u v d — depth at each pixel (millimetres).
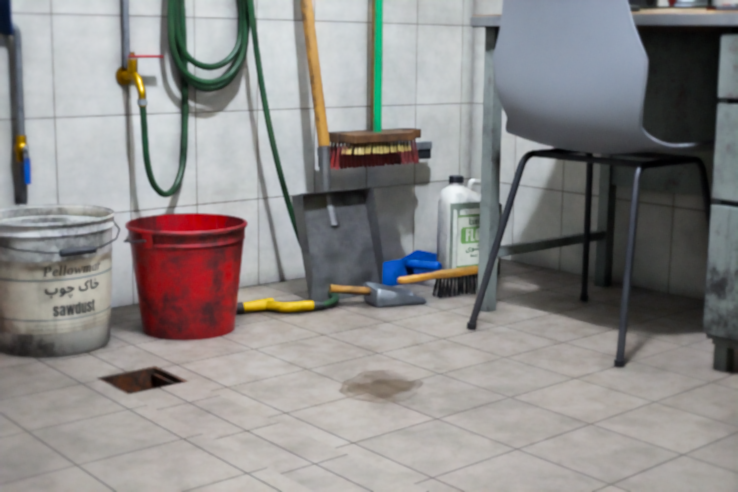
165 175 2861
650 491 1678
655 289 3090
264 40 3001
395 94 3343
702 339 2574
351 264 2991
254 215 3066
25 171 2543
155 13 2771
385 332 2609
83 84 2672
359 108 3258
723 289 2250
